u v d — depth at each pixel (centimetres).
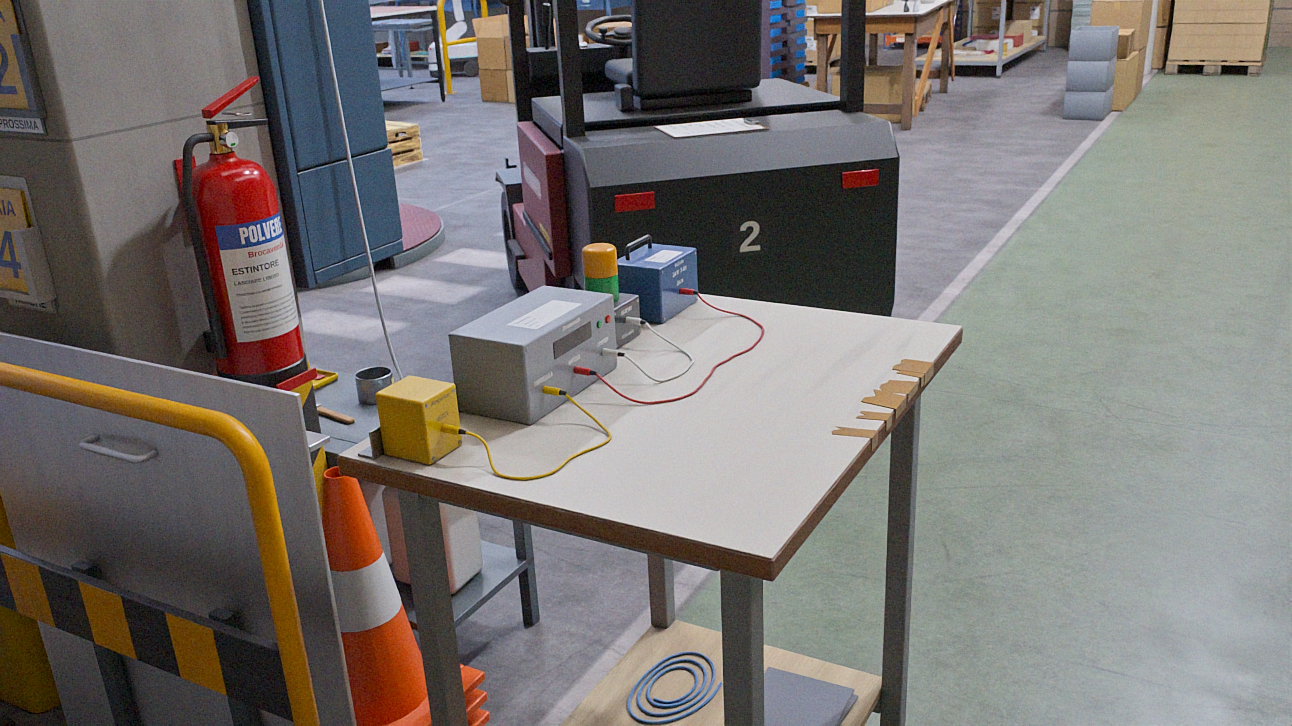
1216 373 381.4
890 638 200.2
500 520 308.1
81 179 170.7
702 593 269.7
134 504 177.2
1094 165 699.1
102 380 169.7
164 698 193.8
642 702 204.9
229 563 169.9
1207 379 376.9
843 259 351.2
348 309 492.8
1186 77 1035.8
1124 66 865.2
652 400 159.3
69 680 209.0
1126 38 862.2
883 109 844.9
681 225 333.8
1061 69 1127.7
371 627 199.5
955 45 1216.2
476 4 1316.4
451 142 887.2
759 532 123.3
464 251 575.4
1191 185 637.6
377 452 145.4
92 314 180.1
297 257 210.2
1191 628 247.8
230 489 163.2
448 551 236.3
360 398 248.2
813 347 176.2
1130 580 266.5
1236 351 399.2
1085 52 833.3
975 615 256.1
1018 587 265.9
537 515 132.7
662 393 161.5
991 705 226.8
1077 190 638.9
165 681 191.6
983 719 222.9
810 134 340.8
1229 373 380.8
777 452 141.8
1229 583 263.5
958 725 221.6
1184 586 263.2
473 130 937.8
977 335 426.4
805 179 338.5
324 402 250.2
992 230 566.7
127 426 170.7
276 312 186.7
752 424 150.1
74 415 176.9
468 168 783.3
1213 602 256.6
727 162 332.9
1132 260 507.6
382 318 225.7
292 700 151.4
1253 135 765.3
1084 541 283.9
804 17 1001.4
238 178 178.0
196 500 168.5
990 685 232.6
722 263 341.5
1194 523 289.7
